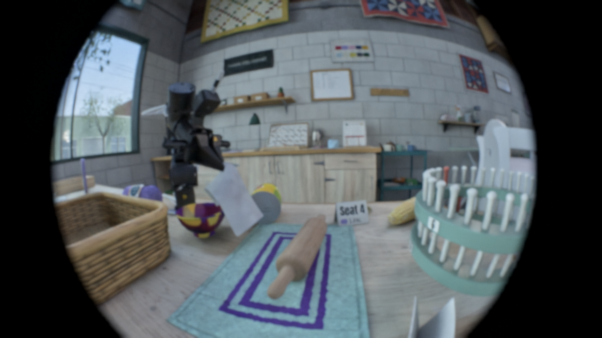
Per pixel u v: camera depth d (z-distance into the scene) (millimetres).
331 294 186
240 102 2202
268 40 2229
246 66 2319
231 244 318
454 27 1607
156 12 1692
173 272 214
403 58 1917
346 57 2059
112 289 121
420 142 2012
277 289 167
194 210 389
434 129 1949
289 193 1790
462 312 97
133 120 1901
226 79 2409
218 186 297
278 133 2140
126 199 295
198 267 238
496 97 1596
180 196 450
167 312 136
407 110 2001
